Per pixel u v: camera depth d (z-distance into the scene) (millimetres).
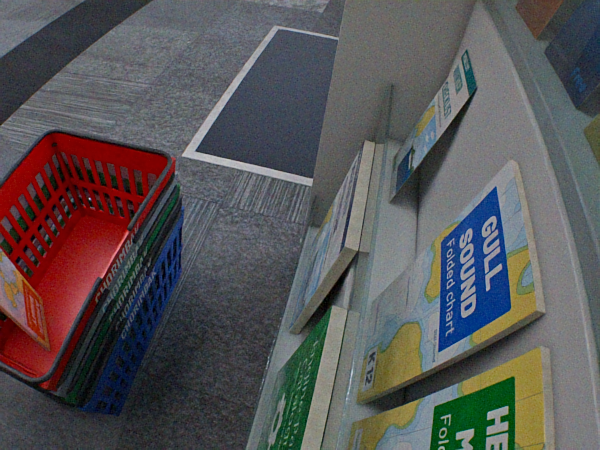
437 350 259
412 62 524
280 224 1050
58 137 684
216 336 833
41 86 1371
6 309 491
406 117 596
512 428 157
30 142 1155
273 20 1888
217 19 1846
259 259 973
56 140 691
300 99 1427
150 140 1210
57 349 628
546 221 199
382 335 368
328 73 1575
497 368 188
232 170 1160
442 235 322
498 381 183
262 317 875
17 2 1999
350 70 557
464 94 403
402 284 369
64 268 738
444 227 396
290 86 1478
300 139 1278
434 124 467
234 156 1193
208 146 1211
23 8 1930
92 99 1330
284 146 1247
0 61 1498
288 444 365
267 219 1056
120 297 571
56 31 1707
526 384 162
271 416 535
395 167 568
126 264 572
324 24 1917
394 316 358
